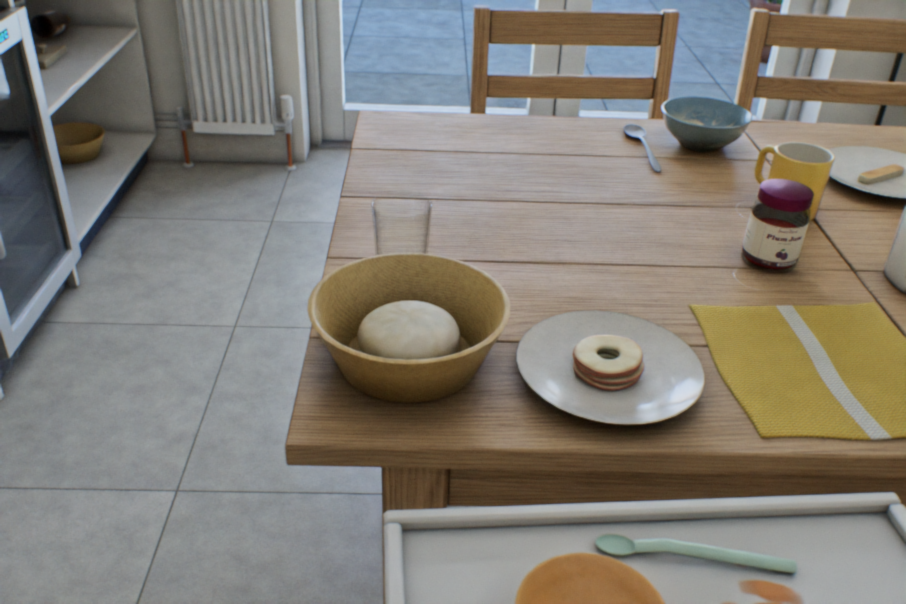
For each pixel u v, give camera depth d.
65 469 1.824
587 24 1.836
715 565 0.700
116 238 2.661
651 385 0.912
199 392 2.054
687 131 1.423
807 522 0.743
